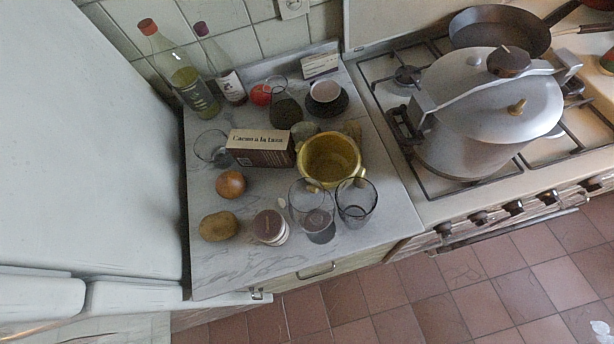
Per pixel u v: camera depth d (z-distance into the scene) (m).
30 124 0.361
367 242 0.567
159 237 0.561
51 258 0.336
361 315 1.257
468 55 0.507
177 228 0.640
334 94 0.698
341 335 1.231
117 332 0.625
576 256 1.247
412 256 1.344
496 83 0.440
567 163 0.605
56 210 0.361
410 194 0.623
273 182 0.664
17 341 0.388
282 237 0.548
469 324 1.185
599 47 0.697
